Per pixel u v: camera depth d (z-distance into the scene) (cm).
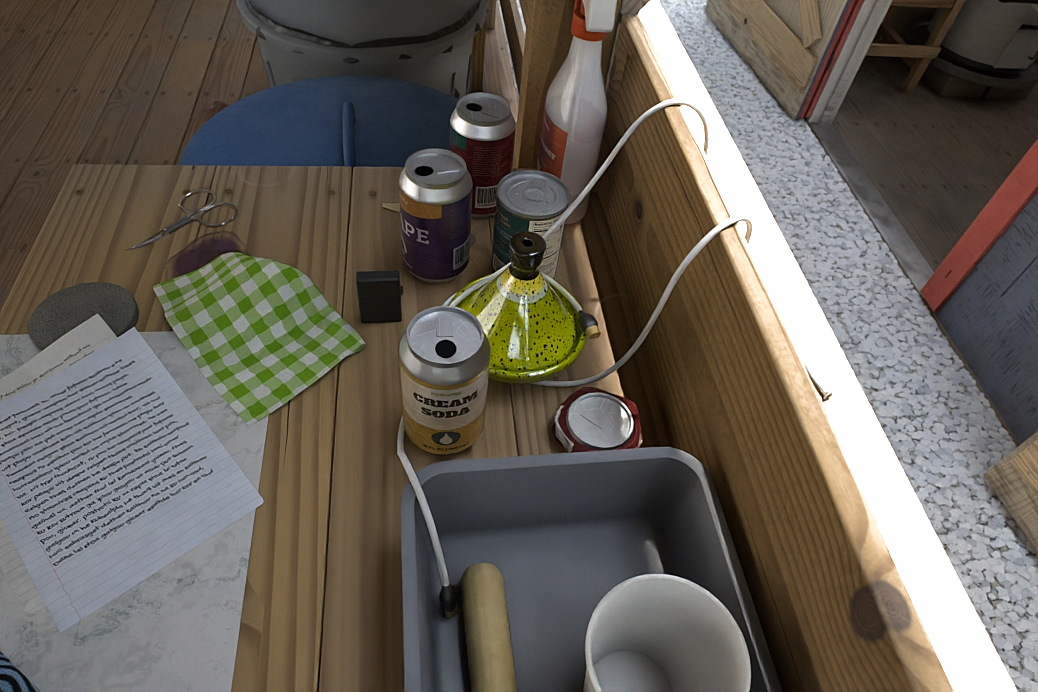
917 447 175.1
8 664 42.0
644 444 58.7
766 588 42.3
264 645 45.5
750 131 264.5
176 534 49.5
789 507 39.4
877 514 51.8
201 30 271.6
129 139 223.4
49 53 250.7
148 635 45.1
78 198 71.3
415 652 38.2
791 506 39.2
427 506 43.9
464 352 48.0
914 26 317.1
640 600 41.0
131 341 58.7
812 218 233.0
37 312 59.8
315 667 45.0
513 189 63.3
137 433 54.4
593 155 69.7
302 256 69.0
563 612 48.5
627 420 57.5
